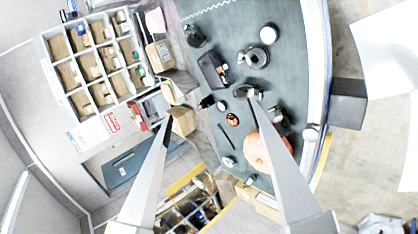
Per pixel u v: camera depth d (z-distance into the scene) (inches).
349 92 9.87
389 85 17.58
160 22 38.75
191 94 45.06
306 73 12.27
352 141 29.26
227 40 18.49
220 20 17.90
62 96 61.30
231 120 23.67
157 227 116.37
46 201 55.57
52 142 68.41
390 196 15.98
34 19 57.20
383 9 14.28
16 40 52.49
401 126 15.50
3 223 19.12
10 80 52.47
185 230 121.68
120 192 94.75
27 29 55.64
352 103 9.38
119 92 91.33
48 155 66.47
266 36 13.53
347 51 25.34
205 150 41.21
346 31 23.84
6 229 18.51
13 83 53.72
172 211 125.44
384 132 20.12
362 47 21.52
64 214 63.04
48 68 56.21
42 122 64.98
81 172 78.66
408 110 13.61
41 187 59.64
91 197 81.72
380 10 14.98
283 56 13.62
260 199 31.34
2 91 49.57
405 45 12.04
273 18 12.74
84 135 80.28
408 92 13.35
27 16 54.28
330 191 38.27
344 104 10.10
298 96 13.81
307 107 13.31
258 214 59.80
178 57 42.10
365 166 25.66
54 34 62.26
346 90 10.32
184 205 133.92
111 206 86.30
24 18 53.38
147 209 2.72
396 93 16.17
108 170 117.27
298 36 11.55
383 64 18.00
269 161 2.82
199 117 47.16
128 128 97.10
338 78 12.59
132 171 111.47
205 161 37.25
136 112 84.20
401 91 14.90
